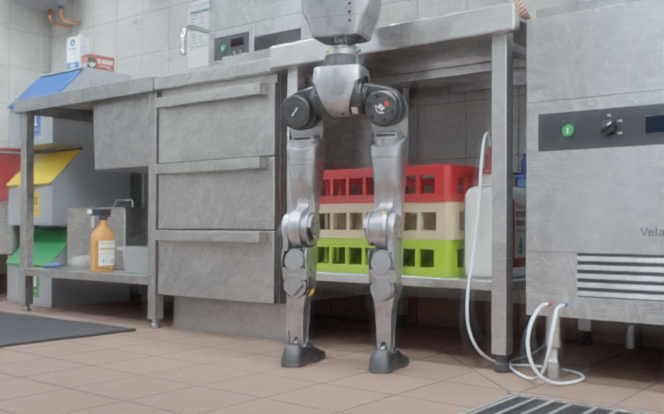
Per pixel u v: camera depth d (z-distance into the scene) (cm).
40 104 316.4
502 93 193.5
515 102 264.4
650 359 214.4
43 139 348.9
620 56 175.3
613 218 175.9
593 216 178.7
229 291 251.5
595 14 178.9
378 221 193.7
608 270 176.8
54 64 434.1
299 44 229.2
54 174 347.5
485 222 203.1
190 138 263.8
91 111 349.7
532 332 259.4
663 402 161.7
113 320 297.6
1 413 150.0
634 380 184.9
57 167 352.0
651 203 170.9
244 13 278.2
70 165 351.4
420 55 229.3
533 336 258.6
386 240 194.1
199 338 251.0
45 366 200.1
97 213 300.2
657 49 170.5
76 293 353.6
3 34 414.2
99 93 292.1
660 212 169.7
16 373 190.5
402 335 259.8
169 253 269.7
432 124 284.3
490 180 204.4
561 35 183.8
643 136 172.0
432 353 223.1
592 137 179.0
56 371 193.3
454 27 197.5
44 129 348.5
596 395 168.2
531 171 188.1
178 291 266.6
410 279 210.6
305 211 205.3
